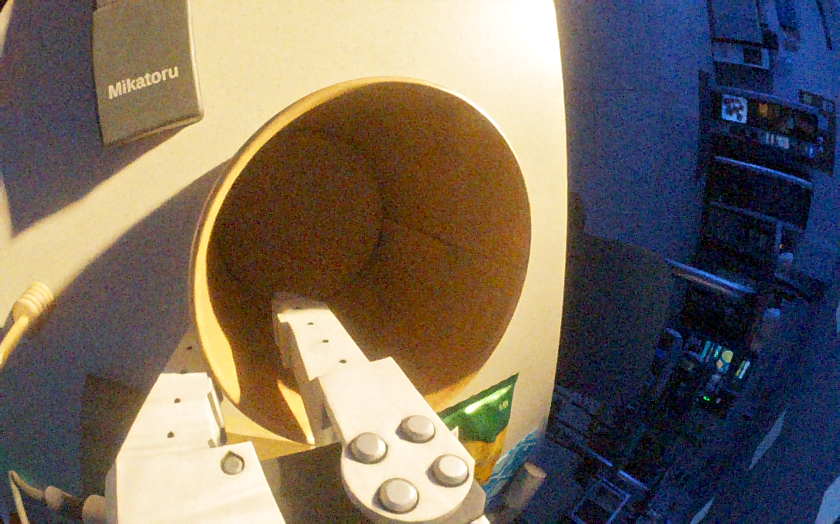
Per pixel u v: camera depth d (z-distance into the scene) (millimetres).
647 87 1964
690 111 2816
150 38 90
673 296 4286
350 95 78
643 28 1759
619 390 636
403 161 159
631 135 1949
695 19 2582
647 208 2468
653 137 2214
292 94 157
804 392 2467
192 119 120
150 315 144
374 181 192
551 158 297
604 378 655
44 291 99
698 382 2945
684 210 3412
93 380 122
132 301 136
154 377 152
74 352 117
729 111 3266
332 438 71
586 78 1483
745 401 4790
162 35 93
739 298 978
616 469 1512
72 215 106
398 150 153
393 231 196
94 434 117
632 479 1781
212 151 143
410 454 52
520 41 233
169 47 97
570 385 732
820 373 2118
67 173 98
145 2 81
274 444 194
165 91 104
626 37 1638
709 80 3312
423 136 128
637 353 576
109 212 119
